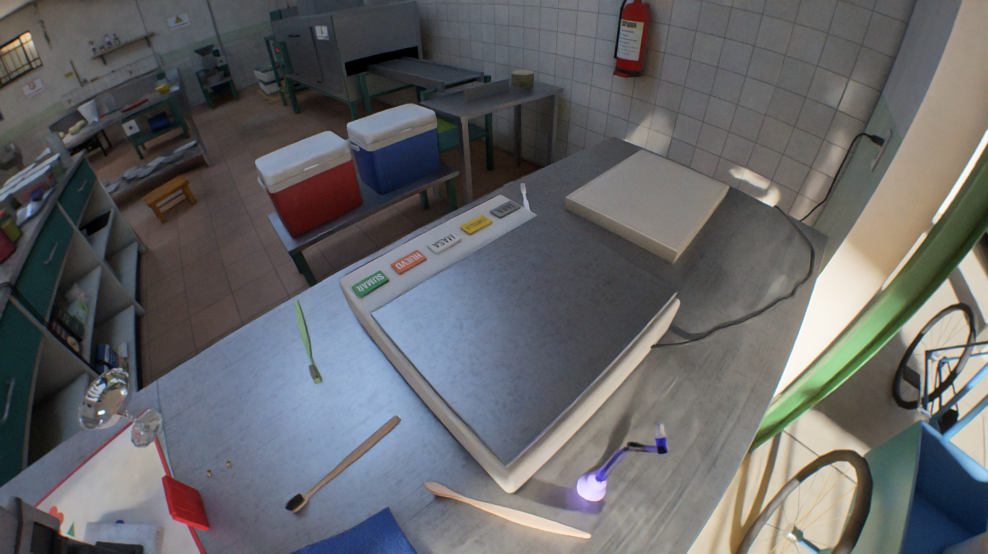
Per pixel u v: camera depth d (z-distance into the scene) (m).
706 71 1.525
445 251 0.541
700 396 0.446
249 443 0.399
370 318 0.450
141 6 3.856
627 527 0.336
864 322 0.681
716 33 1.383
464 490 0.373
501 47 2.427
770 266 0.631
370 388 0.468
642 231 0.660
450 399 0.353
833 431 1.191
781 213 0.770
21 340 0.635
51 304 0.873
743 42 1.315
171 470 0.358
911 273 0.577
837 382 0.809
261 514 0.336
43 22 2.722
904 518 0.442
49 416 0.775
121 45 3.849
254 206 2.546
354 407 0.447
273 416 0.430
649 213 0.704
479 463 0.377
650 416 0.431
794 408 0.997
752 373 0.465
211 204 2.625
